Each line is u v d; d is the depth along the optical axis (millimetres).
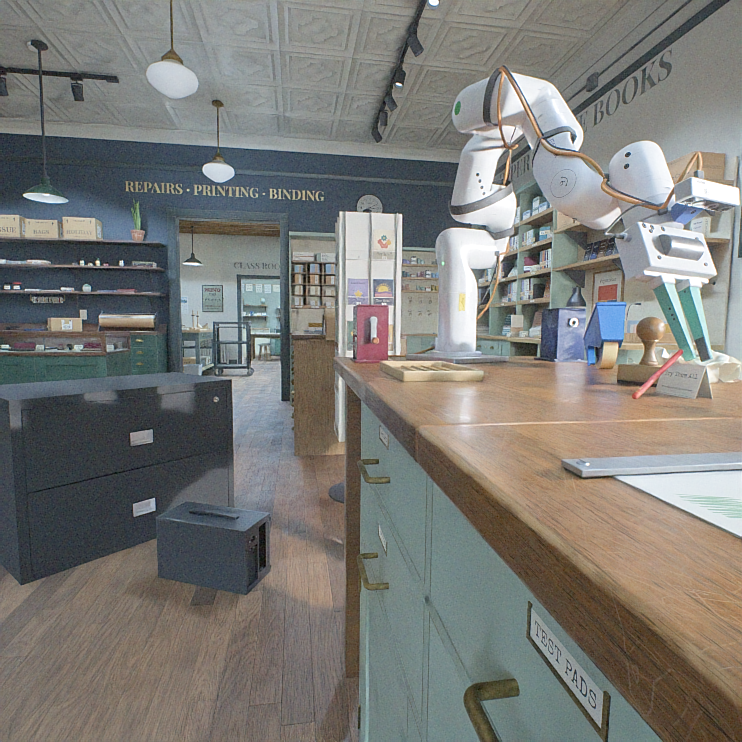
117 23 3613
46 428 1804
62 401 1841
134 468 2081
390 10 3452
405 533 553
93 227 5439
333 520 2406
